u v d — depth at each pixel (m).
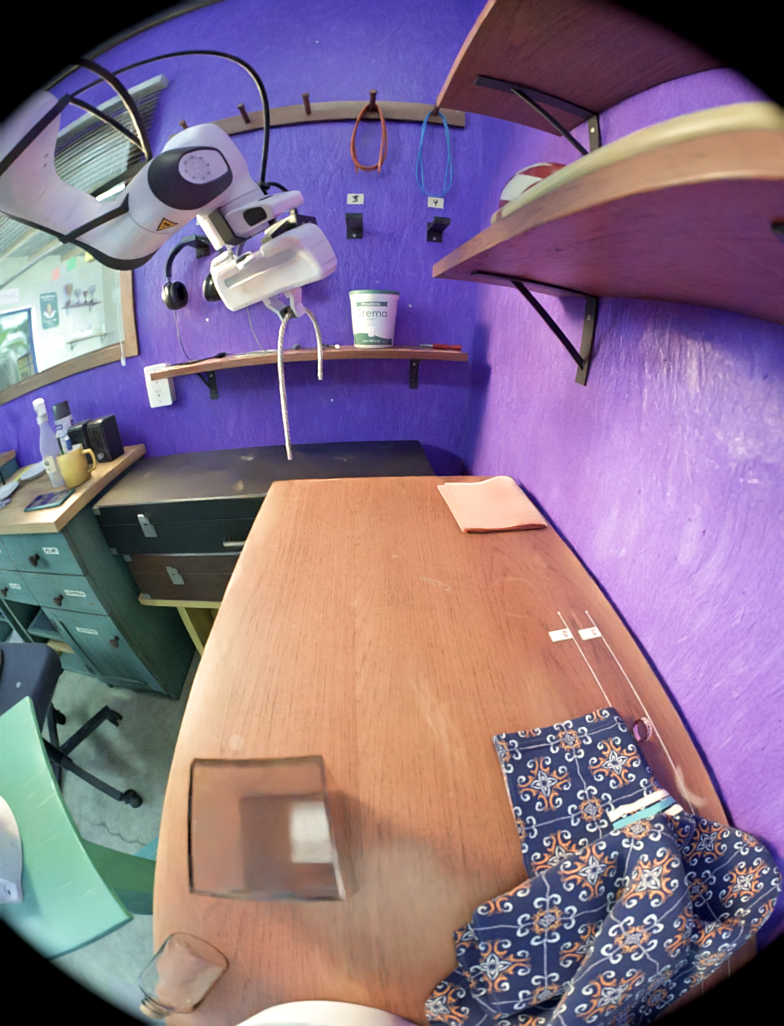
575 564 0.406
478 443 0.861
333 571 0.388
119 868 0.213
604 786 0.170
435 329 0.806
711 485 0.218
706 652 0.213
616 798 0.159
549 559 0.415
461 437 0.982
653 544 0.297
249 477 0.717
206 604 0.799
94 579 0.624
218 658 0.276
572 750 0.201
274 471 0.743
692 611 0.238
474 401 0.869
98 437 0.683
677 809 0.130
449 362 0.858
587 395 0.396
